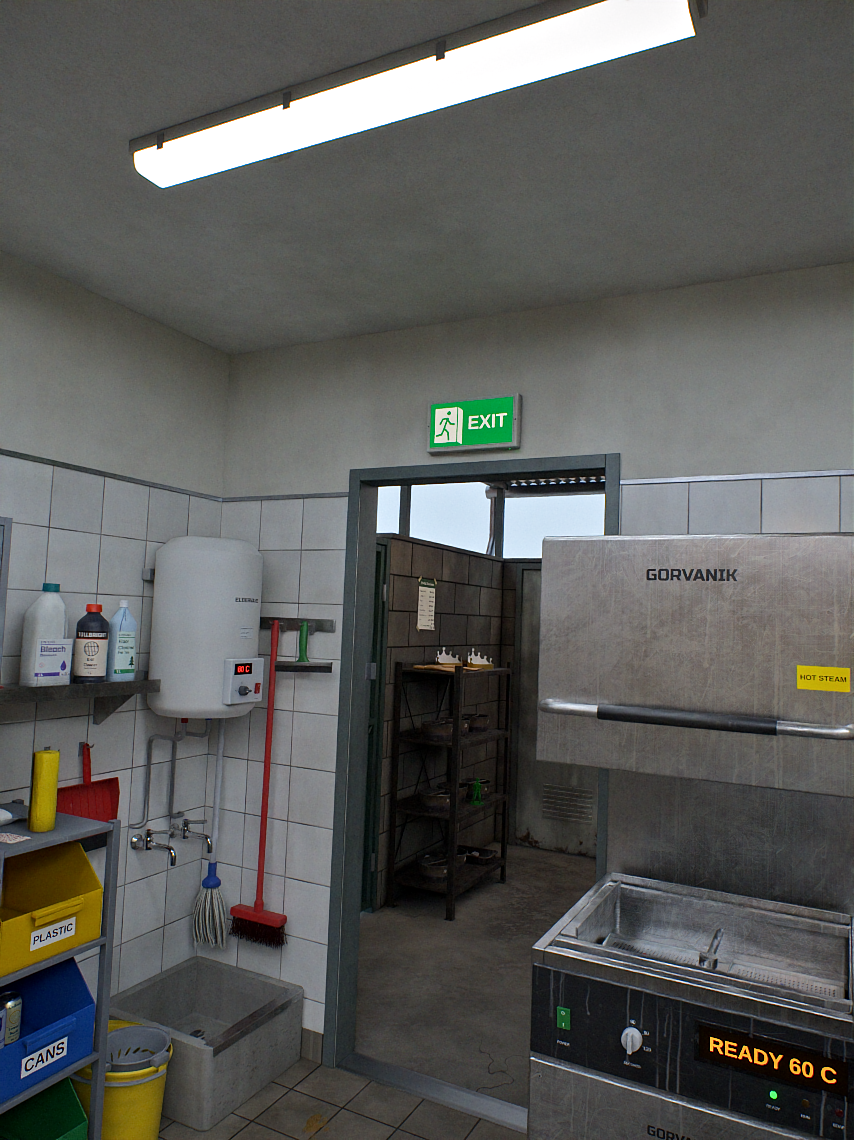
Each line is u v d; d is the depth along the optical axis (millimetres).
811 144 1729
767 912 2056
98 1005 2179
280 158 1775
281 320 2886
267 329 2983
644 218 2069
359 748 2939
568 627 1787
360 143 1790
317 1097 2625
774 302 2345
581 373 2598
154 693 2721
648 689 1697
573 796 5549
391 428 2910
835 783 1525
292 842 2957
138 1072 2263
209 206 2094
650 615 1707
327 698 2937
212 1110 2447
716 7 1360
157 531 2939
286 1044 2771
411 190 1978
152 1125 2310
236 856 3068
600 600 1759
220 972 3005
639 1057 1647
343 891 2847
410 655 4654
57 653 2349
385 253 2324
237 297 2691
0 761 2395
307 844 2926
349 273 2469
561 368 2630
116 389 2780
